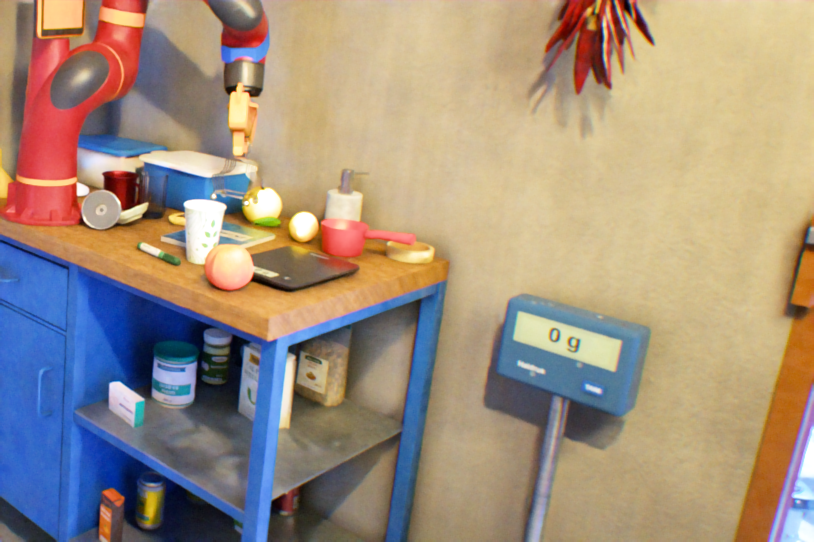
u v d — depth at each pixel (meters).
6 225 1.920
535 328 1.540
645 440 1.525
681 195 1.433
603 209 1.527
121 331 1.936
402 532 1.895
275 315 1.397
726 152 1.378
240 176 2.030
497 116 1.646
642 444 1.530
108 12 1.963
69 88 1.806
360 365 1.954
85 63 1.812
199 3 2.172
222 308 1.459
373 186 1.868
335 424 1.860
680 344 1.464
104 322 1.894
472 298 1.732
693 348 1.450
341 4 1.868
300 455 1.725
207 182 1.969
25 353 1.976
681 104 1.416
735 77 1.356
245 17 1.666
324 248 1.762
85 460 1.953
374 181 1.864
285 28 1.986
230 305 1.445
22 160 1.897
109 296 1.886
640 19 1.350
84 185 2.170
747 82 1.346
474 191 1.699
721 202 1.393
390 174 1.833
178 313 2.050
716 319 1.419
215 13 1.691
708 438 1.451
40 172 1.879
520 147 1.621
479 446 1.763
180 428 1.813
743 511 1.424
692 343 1.450
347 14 1.860
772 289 1.357
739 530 1.432
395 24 1.779
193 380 1.905
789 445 1.365
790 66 1.303
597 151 1.521
